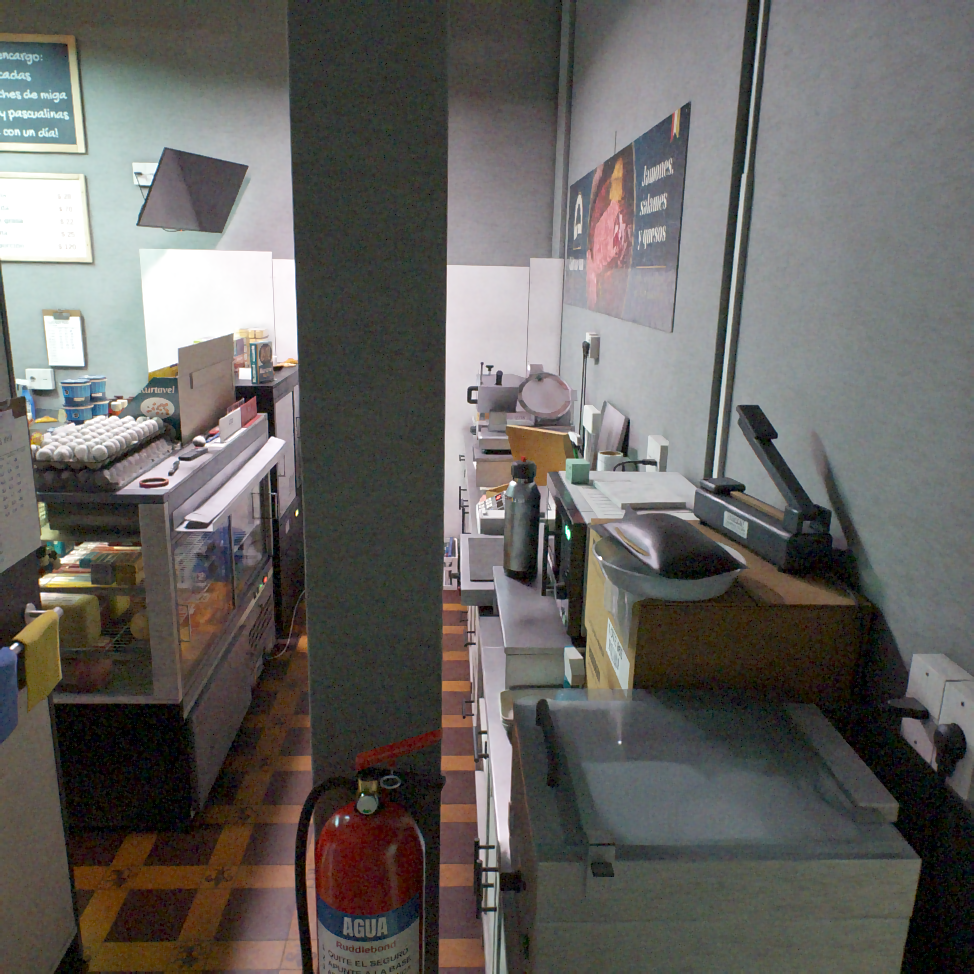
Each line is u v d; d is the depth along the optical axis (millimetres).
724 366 1927
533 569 2143
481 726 2633
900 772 1192
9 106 4752
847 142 1375
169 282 4687
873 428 1280
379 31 940
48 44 4679
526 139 4907
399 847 1052
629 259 3008
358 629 1123
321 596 1109
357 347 1028
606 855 912
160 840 2668
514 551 2121
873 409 1280
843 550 1372
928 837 1122
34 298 5031
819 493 1463
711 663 1272
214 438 3209
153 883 2482
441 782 1068
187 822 2690
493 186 4967
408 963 1086
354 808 1091
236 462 3228
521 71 4813
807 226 1525
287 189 4928
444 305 1021
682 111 2341
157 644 2527
